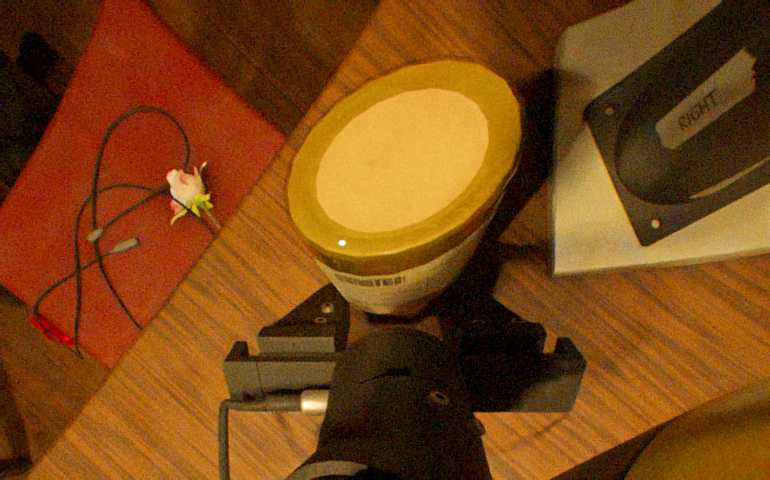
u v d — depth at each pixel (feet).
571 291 1.001
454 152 0.426
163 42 1.953
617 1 0.955
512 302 1.017
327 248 0.449
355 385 0.510
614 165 0.920
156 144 1.993
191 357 1.118
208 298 1.099
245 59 3.448
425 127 0.427
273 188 1.058
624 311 0.993
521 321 0.690
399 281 0.547
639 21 0.914
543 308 1.011
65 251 2.084
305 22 3.378
